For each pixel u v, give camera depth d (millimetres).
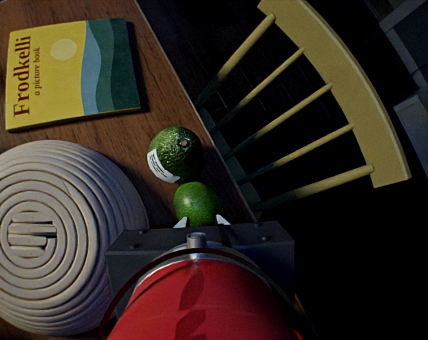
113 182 300
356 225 1376
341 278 1260
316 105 1504
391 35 2022
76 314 237
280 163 598
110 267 157
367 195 1458
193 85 1281
